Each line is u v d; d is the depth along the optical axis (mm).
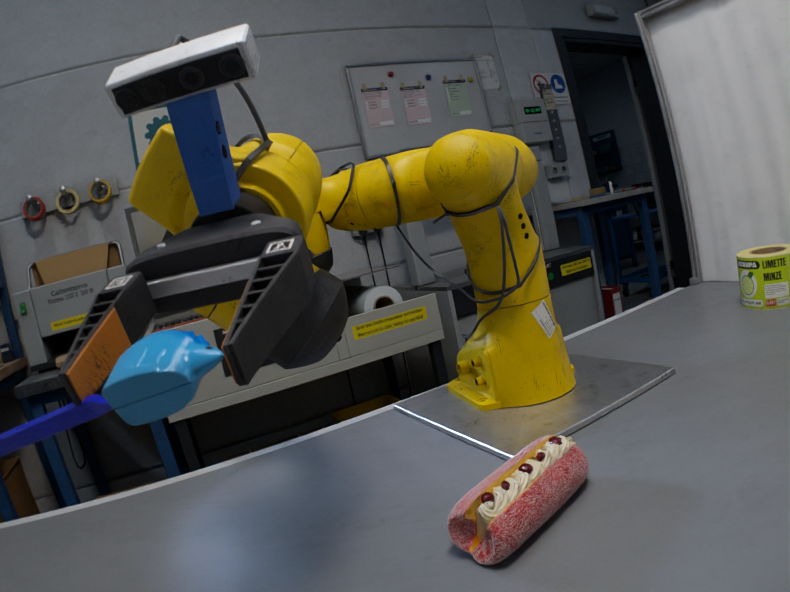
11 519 1326
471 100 2825
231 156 340
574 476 458
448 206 678
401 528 495
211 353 191
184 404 191
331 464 694
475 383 774
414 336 1971
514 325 718
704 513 374
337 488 616
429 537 468
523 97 2993
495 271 714
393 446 712
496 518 397
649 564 340
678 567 323
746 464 418
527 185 756
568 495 453
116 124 2119
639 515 408
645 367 737
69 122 2029
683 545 345
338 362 1854
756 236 1060
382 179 782
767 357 643
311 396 2507
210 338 1676
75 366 200
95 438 2101
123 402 191
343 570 440
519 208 687
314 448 766
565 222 3123
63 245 2042
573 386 740
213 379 1680
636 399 658
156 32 2167
